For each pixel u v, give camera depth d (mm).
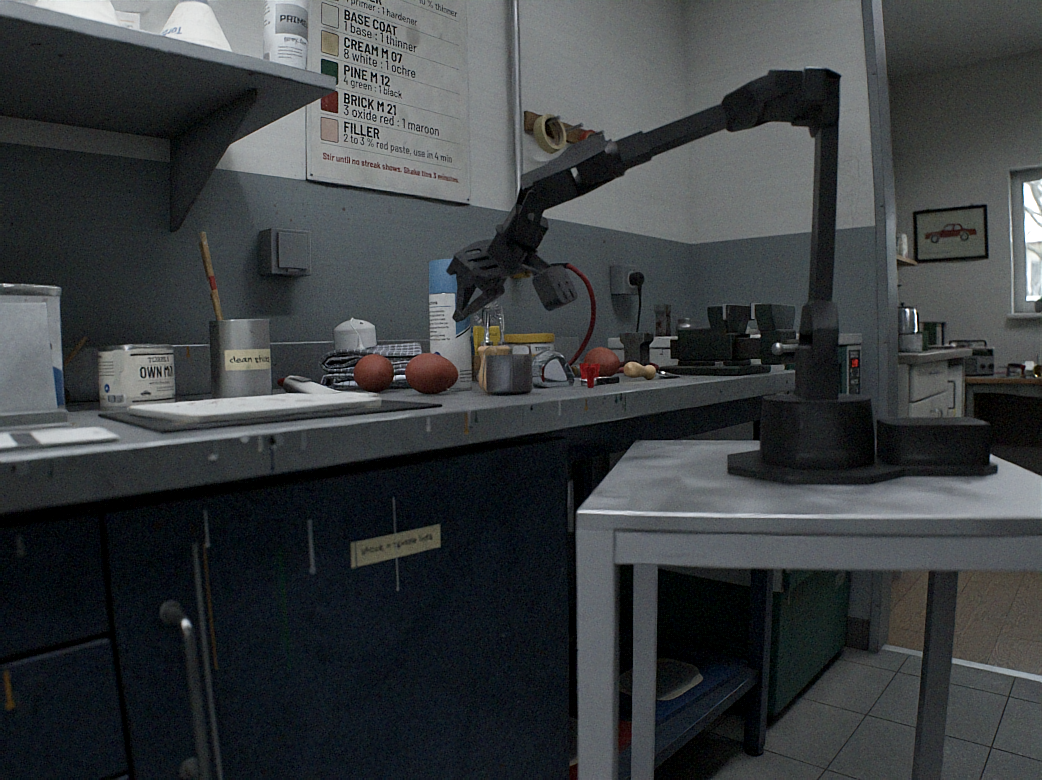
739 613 1738
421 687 791
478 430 821
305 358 1351
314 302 1396
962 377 3625
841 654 2082
